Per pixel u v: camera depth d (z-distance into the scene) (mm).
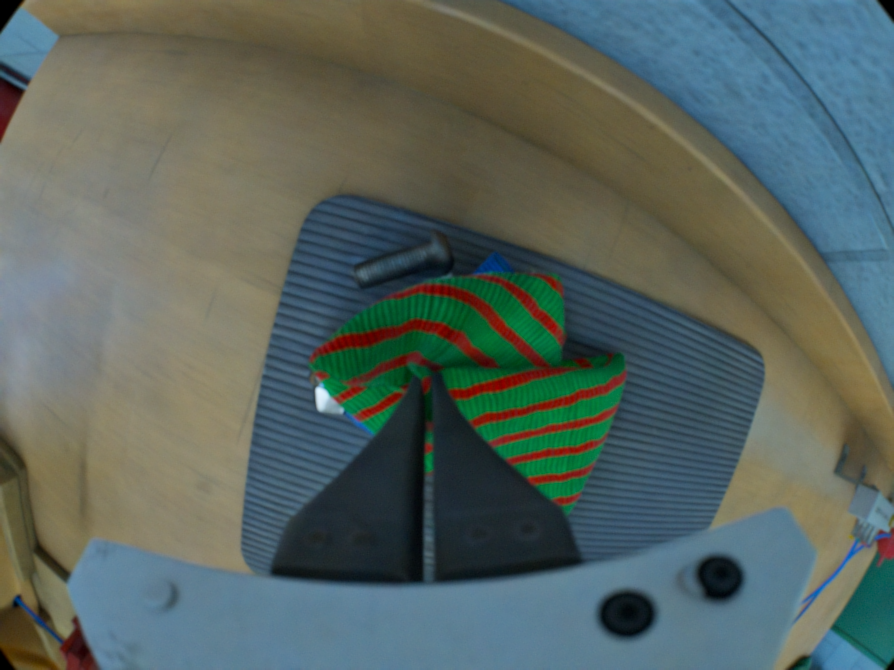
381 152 168
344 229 165
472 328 138
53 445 152
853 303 142
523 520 59
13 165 122
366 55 143
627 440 193
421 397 120
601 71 108
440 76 145
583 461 172
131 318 157
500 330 149
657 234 190
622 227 187
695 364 196
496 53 116
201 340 165
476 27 104
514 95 140
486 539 55
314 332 168
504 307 143
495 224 178
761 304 198
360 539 56
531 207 180
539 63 112
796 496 238
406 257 156
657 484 200
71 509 156
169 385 164
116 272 153
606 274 188
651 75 109
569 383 156
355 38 130
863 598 379
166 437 165
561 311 157
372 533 58
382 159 168
